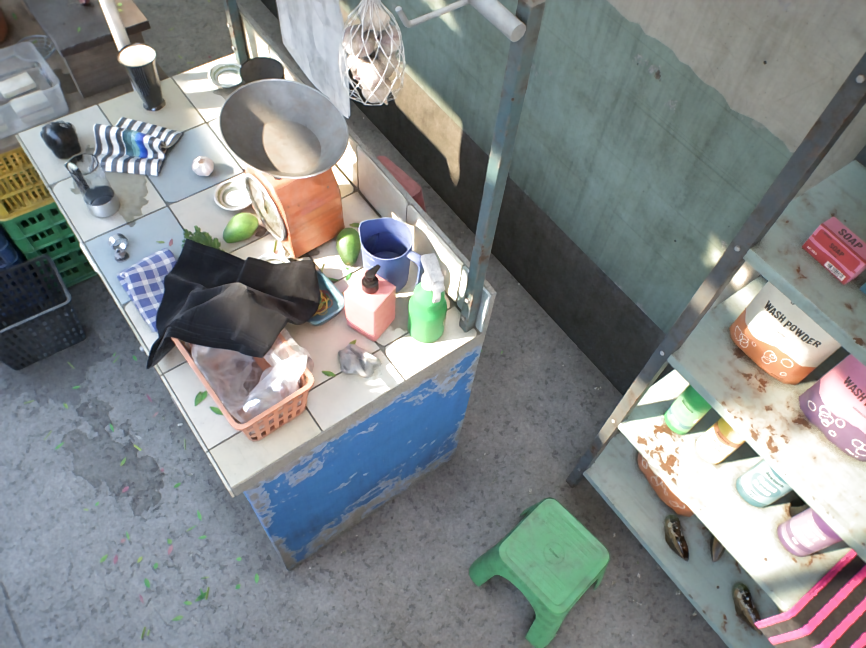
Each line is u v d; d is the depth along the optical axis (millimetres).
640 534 1978
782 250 1141
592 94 1785
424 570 2042
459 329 1536
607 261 2076
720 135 1523
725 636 1856
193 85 1868
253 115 1459
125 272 1497
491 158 1096
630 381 2294
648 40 1558
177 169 1716
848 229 1096
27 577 1964
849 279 1099
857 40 1201
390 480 1961
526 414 2319
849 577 1594
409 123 2686
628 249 1968
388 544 2073
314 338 1500
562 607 1769
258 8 3292
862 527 1286
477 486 2181
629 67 1641
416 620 1972
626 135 1756
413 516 2120
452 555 2069
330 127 1442
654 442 1734
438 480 2183
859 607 1562
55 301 2417
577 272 2237
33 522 2039
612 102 1741
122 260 1564
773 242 1149
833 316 1080
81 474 2119
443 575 2038
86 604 1938
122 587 1966
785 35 1298
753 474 1606
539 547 1842
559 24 1761
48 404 2225
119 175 1693
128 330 2379
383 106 2798
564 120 1924
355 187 1733
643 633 1996
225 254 1551
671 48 1519
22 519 2042
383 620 1966
